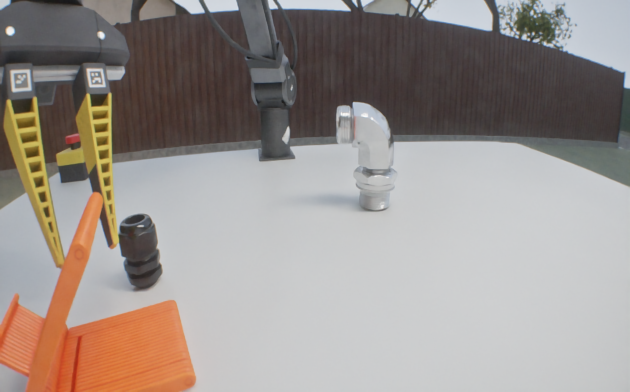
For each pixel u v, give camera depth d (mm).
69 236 341
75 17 176
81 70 184
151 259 255
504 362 177
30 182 145
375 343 205
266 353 198
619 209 396
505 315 217
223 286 265
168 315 210
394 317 227
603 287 228
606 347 167
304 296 253
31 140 155
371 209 408
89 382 149
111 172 195
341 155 684
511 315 216
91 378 152
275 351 200
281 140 649
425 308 234
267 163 630
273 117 632
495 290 247
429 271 280
